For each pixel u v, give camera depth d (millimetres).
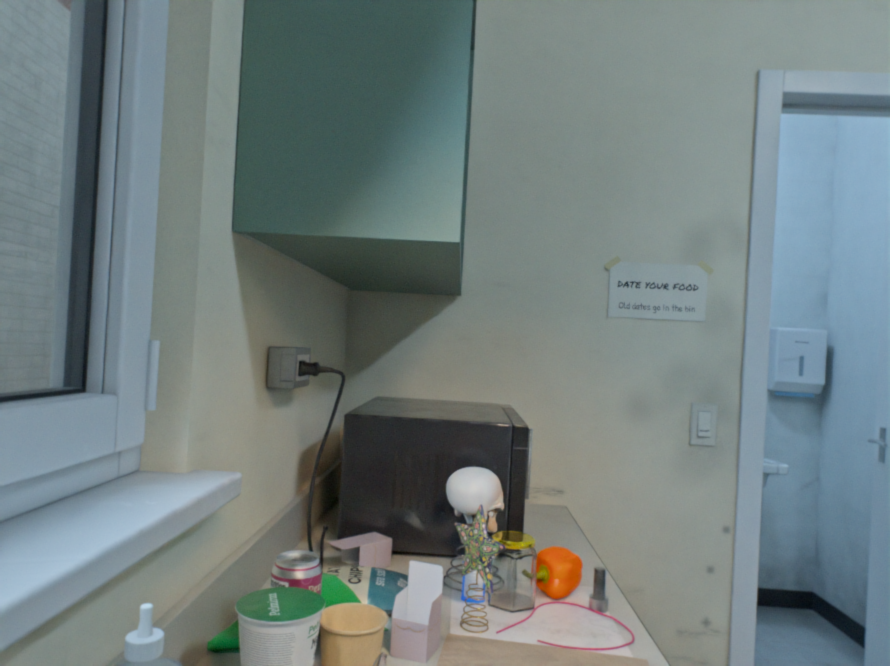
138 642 469
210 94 787
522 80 1764
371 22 873
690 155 1743
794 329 3415
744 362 1722
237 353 930
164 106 781
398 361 1770
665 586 1735
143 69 691
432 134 868
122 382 682
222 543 912
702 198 1741
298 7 877
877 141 3177
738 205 1737
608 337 1747
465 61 867
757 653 2951
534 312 1756
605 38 1756
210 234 810
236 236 901
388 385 1770
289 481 1260
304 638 710
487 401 1759
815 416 3530
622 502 1742
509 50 1766
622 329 1746
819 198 3541
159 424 777
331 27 875
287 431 1225
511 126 1764
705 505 1733
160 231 780
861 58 1728
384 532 1236
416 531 1233
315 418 1458
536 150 1760
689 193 1742
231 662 808
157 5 714
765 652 2966
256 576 1020
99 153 680
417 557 1245
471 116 1768
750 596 1714
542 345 1754
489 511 1131
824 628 3278
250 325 980
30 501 579
